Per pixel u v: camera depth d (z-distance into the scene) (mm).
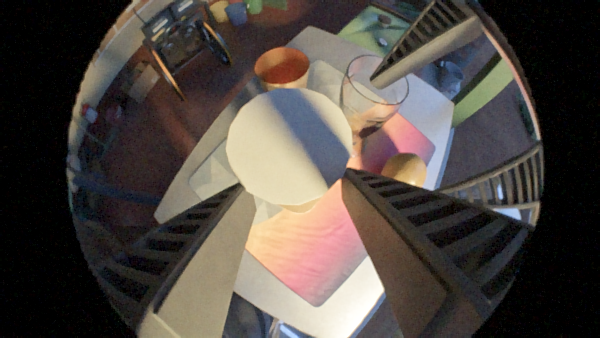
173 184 338
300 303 283
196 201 330
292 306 281
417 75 1634
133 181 1324
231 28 1828
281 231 316
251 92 393
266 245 309
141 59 1454
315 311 278
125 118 1490
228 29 1824
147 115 1510
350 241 311
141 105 1551
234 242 61
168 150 1403
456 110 436
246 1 1684
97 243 179
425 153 355
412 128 370
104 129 1393
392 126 370
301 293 286
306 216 323
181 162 1374
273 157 89
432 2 81
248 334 369
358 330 1037
